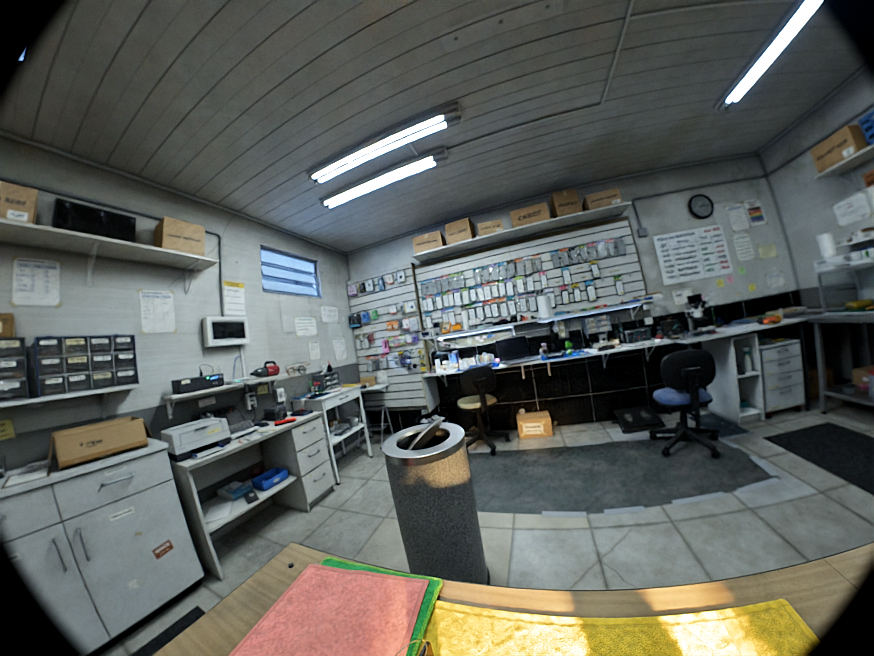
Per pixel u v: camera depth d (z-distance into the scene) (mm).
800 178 1564
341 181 1978
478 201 2718
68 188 905
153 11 540
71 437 694
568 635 188
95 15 446
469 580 894
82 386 926
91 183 1018
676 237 2285
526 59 1134
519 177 2336
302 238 2794
